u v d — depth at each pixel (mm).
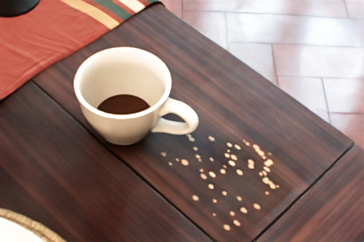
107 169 579
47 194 559
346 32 1822
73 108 622
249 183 578
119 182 571
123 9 715
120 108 609
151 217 550
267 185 577
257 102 639
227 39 1774
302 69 1717
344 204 568
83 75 575
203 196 566
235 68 667
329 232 549
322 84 1686
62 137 599
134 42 684
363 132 1589
